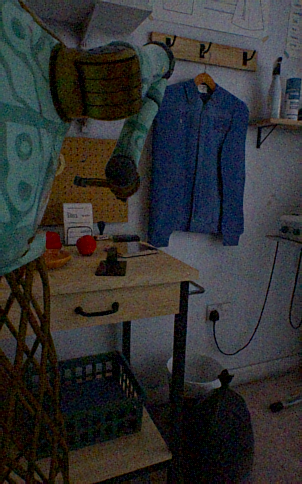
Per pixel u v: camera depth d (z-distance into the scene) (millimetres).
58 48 433
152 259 1112
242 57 1541
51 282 864
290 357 2053
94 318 923
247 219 1748
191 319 1737
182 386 1085
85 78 419
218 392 1283
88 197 1402
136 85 434
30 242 398
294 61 1671
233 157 1554
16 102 331
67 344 1512
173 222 1514
